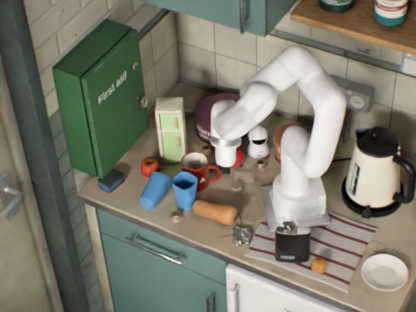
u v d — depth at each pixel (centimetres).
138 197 259.0
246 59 275.6
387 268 234.8
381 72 251.4
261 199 256.3
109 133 245.3
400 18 223.1
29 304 275.0
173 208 255.2
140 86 252.5
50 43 226.7
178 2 233.9
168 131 260.0
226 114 212.6
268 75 215.1
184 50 287.5
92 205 260.9
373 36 221.2
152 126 282.1
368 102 255.0
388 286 230.0
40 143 236.1
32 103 226.4
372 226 246.5
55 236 263.4
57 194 250.3
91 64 230.2
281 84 215.3
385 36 221.0
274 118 282.4
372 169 239.2
